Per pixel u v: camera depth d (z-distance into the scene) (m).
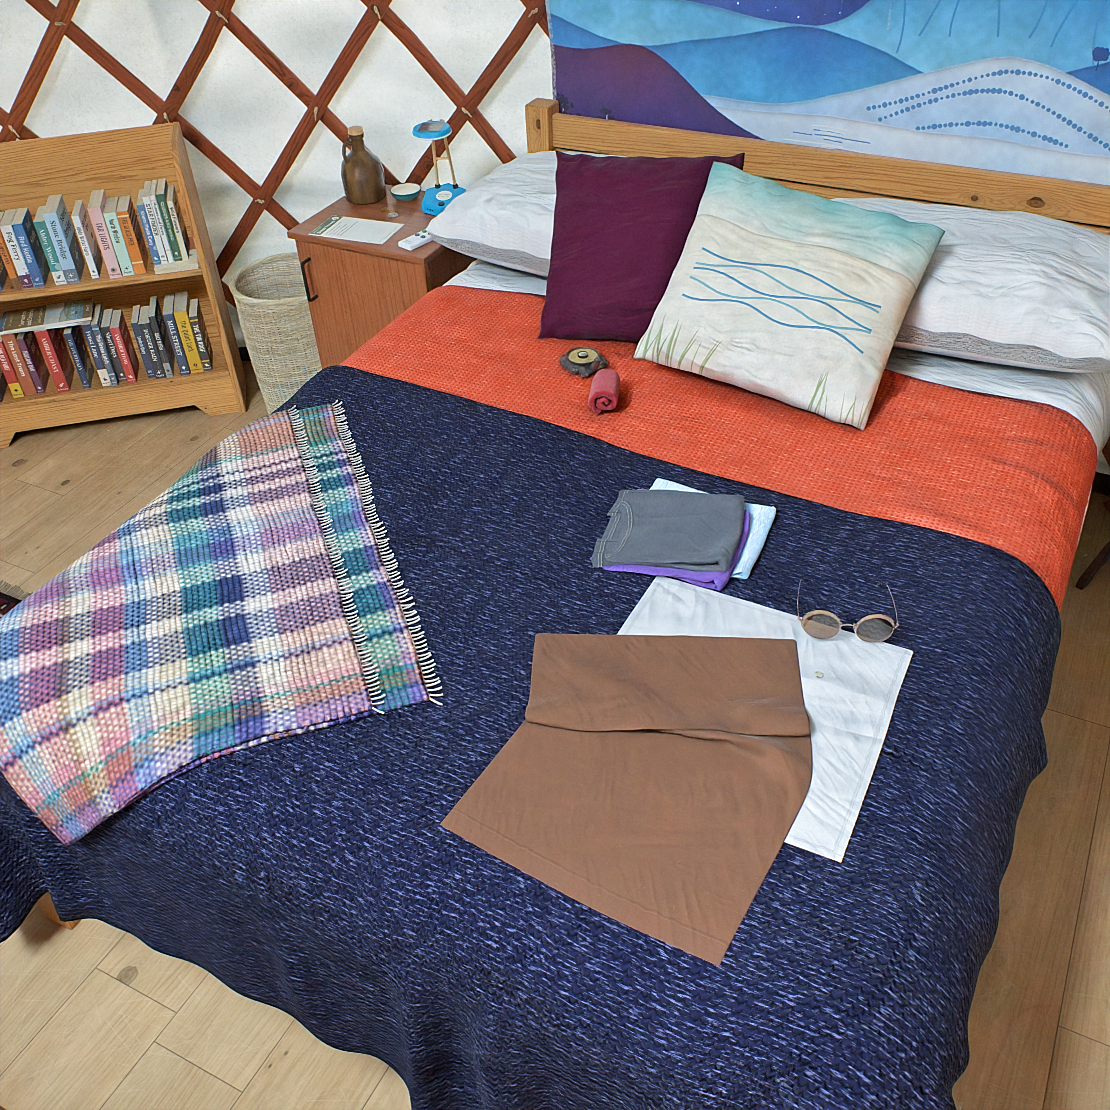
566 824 1.389
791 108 2.567
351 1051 1.656
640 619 1.670
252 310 3.033
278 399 3.318
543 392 2.194
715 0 2.491
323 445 2.053
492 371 2.270
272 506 1.912
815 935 1.260
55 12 2.841
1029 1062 1.762
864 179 2.526
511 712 1.539
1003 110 2.357
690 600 1.697
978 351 2.133
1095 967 1.879
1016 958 1.898
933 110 2.420
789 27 2.462
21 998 1.922
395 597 1.721
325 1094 1.773
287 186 3.209
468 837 1.382
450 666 1.613
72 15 2.851
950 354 2.175
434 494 1.935
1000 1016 1.822
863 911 1.282
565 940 1.290
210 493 1.950
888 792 1.407
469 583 1.751
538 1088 1.398
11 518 2.991
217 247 3.332
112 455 3.203
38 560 2.847
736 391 2.160
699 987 1.231
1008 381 2.156
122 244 2.983
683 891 1.309
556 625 1.669
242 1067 1.812
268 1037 1.849
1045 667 1.673
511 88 2.942
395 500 1.927
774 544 1.791
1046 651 1.686
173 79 3.011
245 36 2.907
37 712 1.599
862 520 1.821
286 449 2.040
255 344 3.113
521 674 1.594
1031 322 2.058
